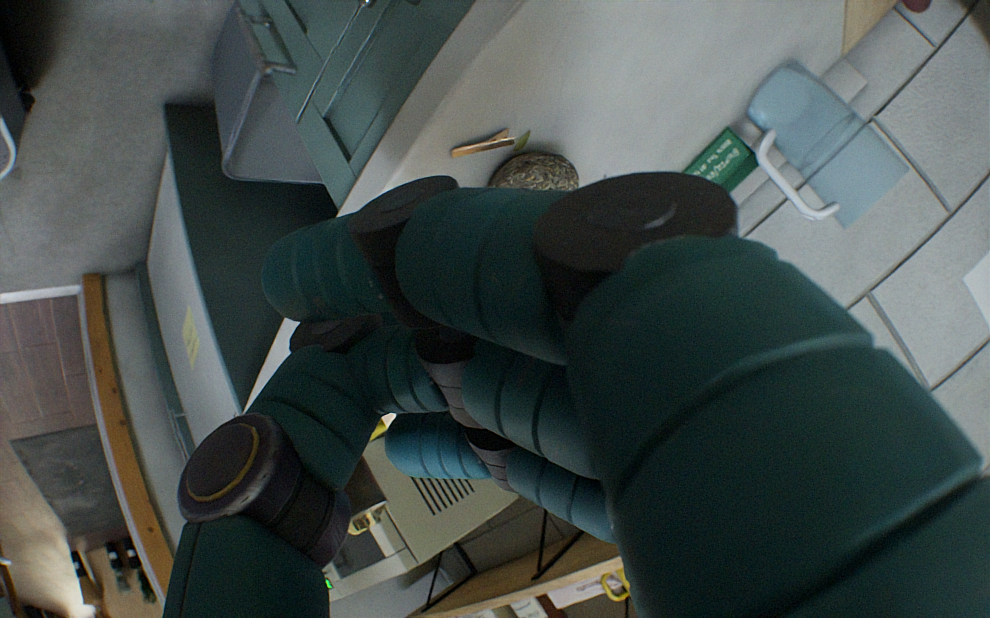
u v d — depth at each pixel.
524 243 0.064
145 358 1.044
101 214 0.918
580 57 0.275
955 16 0.374
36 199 0.717
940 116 0.449
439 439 0.139
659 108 0.391
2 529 1.443
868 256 0.563
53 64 0.524
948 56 0.410
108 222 0.954
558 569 0.734
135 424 0.924
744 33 0.345
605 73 0.304
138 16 0.607
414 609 1.110
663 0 0.260
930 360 0.509
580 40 0.260
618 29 0.267
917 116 0.475
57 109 0.611
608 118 0.361
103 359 0.934
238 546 0.073
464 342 0.109
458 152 0.292
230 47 0.710
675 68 0.344
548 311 0.063
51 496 1.667
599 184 0.067
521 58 0.249
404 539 0.710
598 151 0.402
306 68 0.378
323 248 0.095
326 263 0.094
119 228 0.998
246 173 0.754
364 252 0.091
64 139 0.680
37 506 1.624
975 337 0.456
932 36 0.419
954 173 0.452
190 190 0.748
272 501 0.087
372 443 0.795
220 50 0.758
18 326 0.904
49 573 2.416
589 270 0.050
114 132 0.780
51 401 1.241
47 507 1.712
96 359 0.918
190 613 0.059
